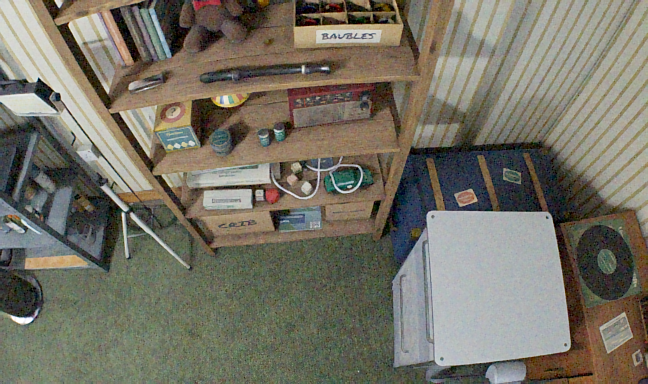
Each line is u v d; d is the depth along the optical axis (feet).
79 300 5.909
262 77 3.064
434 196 5.462
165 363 5.544
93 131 4.903
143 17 2.718
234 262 6.386
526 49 4.493
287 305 6.086
